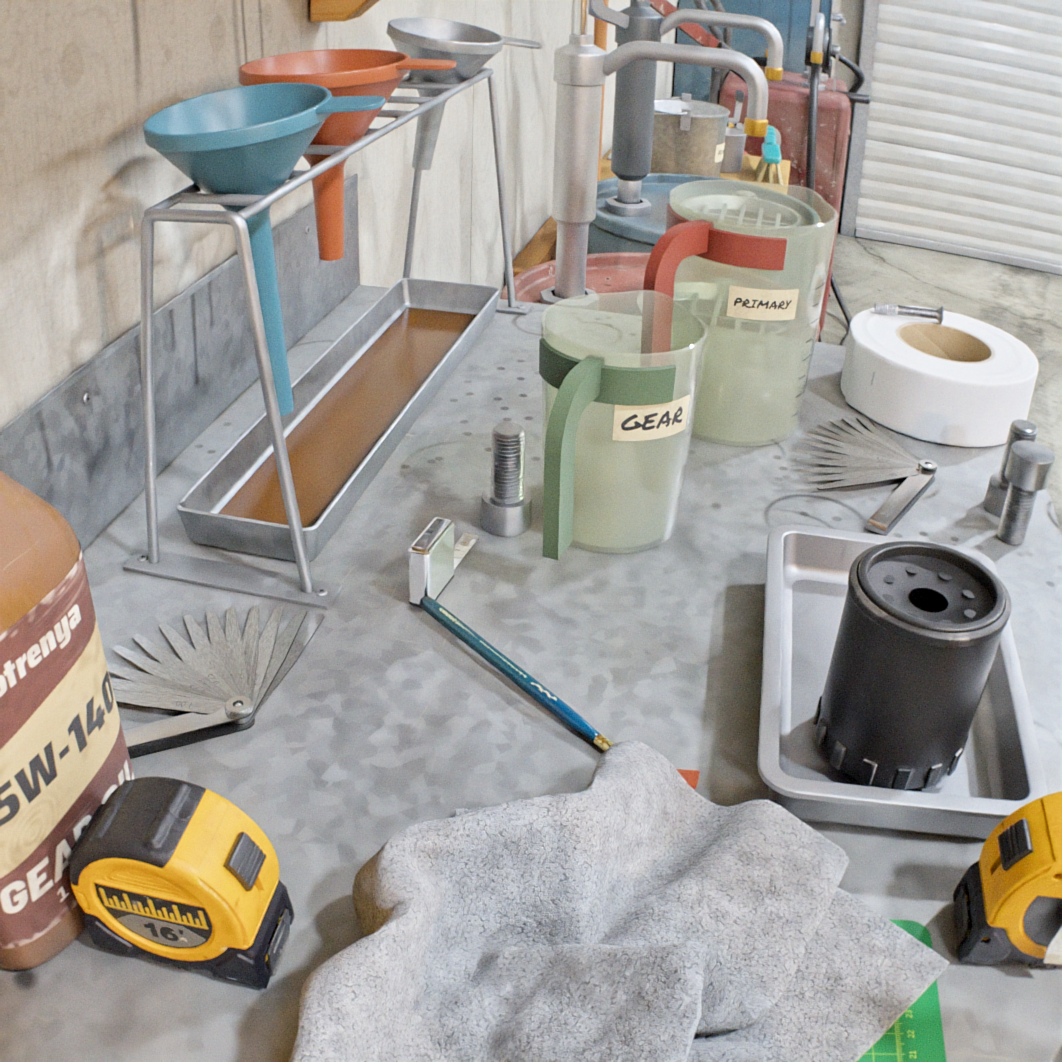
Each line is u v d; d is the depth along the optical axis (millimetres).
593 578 655
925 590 493
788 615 621
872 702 482
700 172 2018
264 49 777
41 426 598
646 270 697
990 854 421
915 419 809
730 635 613
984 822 470
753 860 452
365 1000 361
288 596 628
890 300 3666
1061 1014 396
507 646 601
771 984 401
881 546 503
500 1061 369
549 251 1694
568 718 545
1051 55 3680
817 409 852
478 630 612
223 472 710
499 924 431
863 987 407
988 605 475
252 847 399
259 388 858
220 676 566
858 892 459
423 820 495
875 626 467
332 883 461
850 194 4182
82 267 619
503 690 571
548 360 629
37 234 568
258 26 759
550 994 383
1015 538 693
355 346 900
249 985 409
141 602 624
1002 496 718
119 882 390
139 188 660
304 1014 351
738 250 710
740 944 419
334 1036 346
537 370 894
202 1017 398
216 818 397
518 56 1482
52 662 377
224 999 407
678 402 628
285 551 655
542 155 1726
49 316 596
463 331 947
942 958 418
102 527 682
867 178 4144
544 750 535
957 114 3909
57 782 392
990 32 3701
